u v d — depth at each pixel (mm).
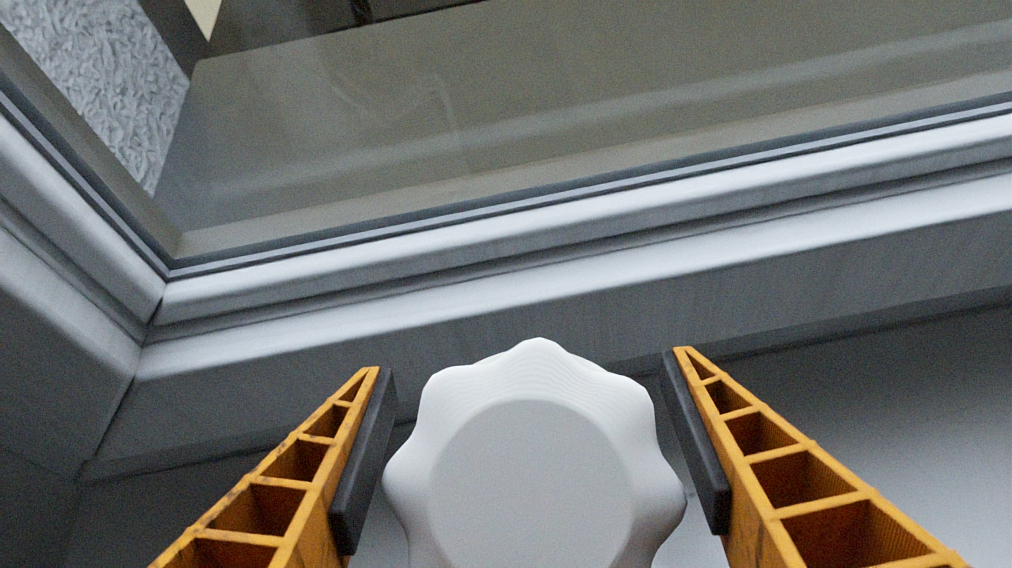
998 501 293
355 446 85
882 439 318
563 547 83
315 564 70
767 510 64
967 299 346
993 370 332
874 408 328
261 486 76
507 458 85
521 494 84
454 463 86
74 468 350
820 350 353
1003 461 304
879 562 65
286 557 63
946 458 308
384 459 348
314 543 70
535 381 87
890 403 329
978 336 345
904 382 335
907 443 315
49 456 335
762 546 64
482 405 86
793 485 76
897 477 306
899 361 342
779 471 74
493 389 87
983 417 318
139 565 330
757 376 348
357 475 81
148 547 336
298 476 85
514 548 84
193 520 342
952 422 318
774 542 60
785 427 78
